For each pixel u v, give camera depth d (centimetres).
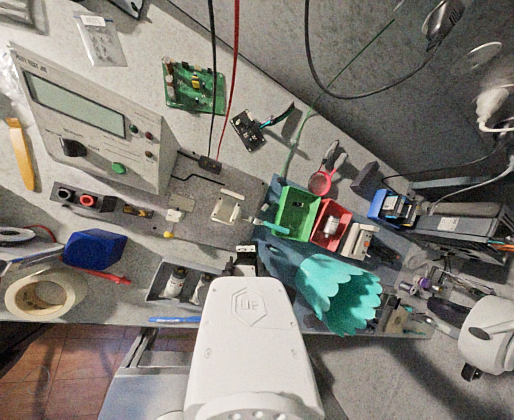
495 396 54.8
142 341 35.9
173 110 24.9
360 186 37.4
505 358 20.3
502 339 20.0
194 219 27.8
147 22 22.2
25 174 20.5
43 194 21.7
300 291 36.6
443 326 62.7
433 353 70.3
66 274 23.0
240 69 27.1
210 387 7.0
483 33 15.8
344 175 38.5
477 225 33.2
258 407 5.7
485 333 20.2
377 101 29.2
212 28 8.5
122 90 22.5
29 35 19.0
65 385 95.7
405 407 73.0
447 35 15.3
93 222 24.0
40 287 23.2
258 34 25.0
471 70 18.6
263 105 29.3
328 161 36.2
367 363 91.7
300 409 6.2
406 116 30.1
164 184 23.6
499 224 31.2
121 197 23.8
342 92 29.7
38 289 23.2
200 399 6.6
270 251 35.0
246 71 27.4
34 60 13.1
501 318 20.7
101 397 103.7
